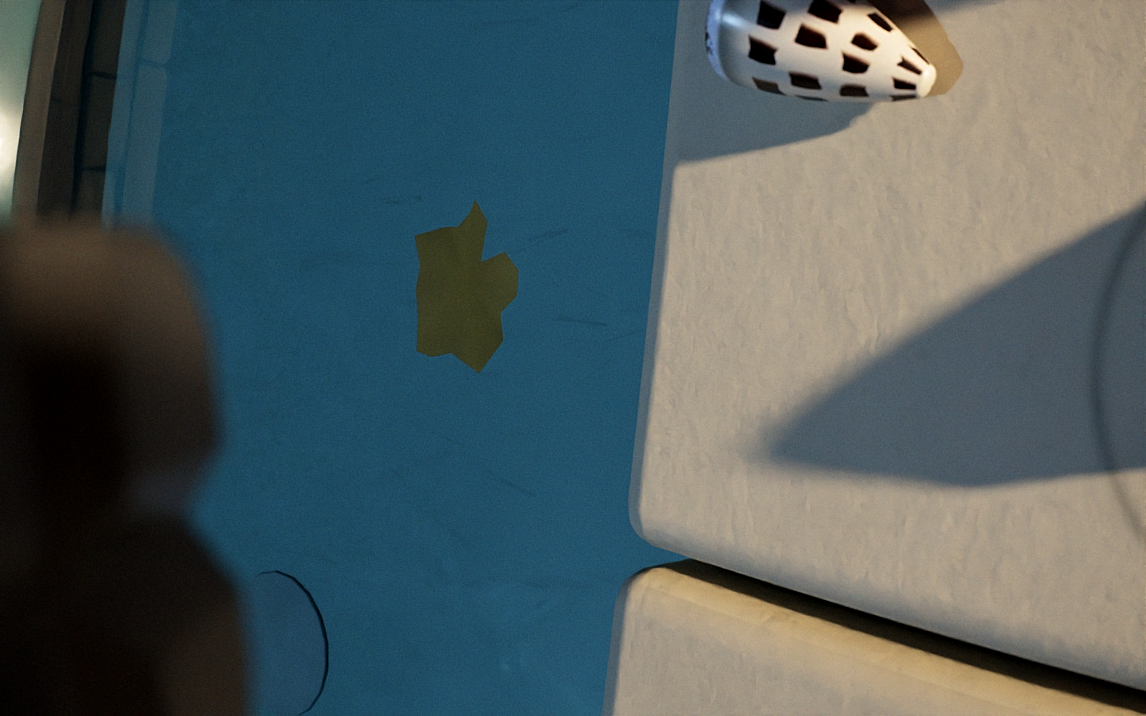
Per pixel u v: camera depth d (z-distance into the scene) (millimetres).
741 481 175
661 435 189
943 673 150
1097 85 129
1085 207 131
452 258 375
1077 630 130
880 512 155
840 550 160
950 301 147
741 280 176
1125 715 130
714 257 181
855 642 163
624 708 194
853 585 159
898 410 154
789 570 169
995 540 141
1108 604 127
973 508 144
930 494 149
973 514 144
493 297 357
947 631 148
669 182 190
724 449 178
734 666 175
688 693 182
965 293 145
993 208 142
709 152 182
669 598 189
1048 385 136
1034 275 137
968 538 144
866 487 157
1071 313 133
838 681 160
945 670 151
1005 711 139
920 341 151
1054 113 134
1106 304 129
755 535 173
